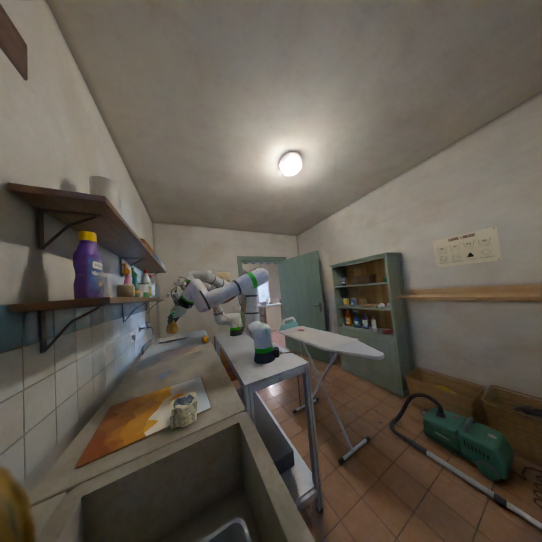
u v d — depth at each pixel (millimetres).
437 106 1265
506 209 1400
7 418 440
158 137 1302
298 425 1644
